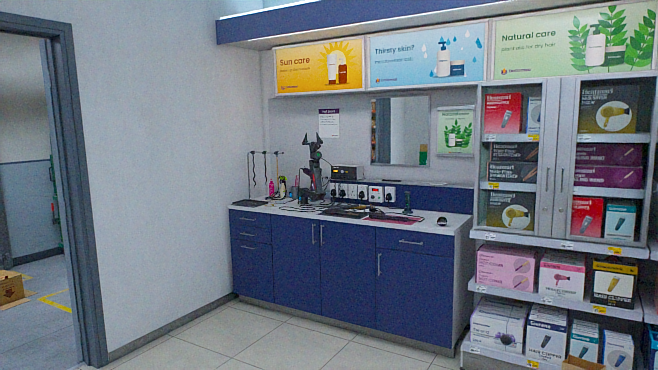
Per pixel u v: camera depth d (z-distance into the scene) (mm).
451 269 2724
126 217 2957
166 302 3290
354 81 3374
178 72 3248
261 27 3293
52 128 2691
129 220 2978
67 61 2556
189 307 3488
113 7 2783
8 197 4879
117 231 2907
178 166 3304
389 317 3010
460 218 2985
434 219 2973
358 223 3017
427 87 3085
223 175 3718
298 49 3600
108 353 2906
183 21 3257
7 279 3915
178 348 3086
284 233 3395
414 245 2832
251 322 3460
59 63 2557
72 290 2859
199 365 2864
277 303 3543
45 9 2443
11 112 4850
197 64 3398
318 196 3375
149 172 3089
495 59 2821
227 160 3747
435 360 2861
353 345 3074
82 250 2731
